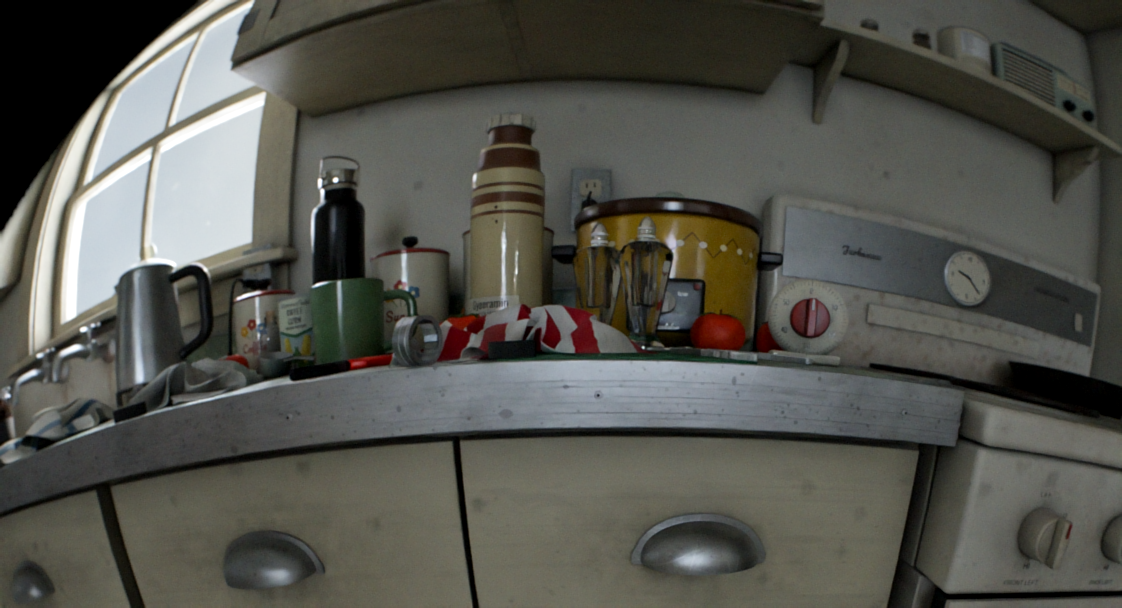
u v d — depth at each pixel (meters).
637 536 0.394
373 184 0.649
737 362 0.334
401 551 0.373
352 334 0.437
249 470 0.322
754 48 0.505
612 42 0.497
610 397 0.315
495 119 0.412
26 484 0.240
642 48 0.518
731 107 0.670
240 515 0.335
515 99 0.619
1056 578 0.400
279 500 0.337
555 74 0.588
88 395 0.638
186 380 0.354
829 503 0.401
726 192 0.748
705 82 0.629
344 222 0.484
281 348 0.576
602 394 0.313
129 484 0.300
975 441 0.346
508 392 0.305
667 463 0.371
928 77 0.579
